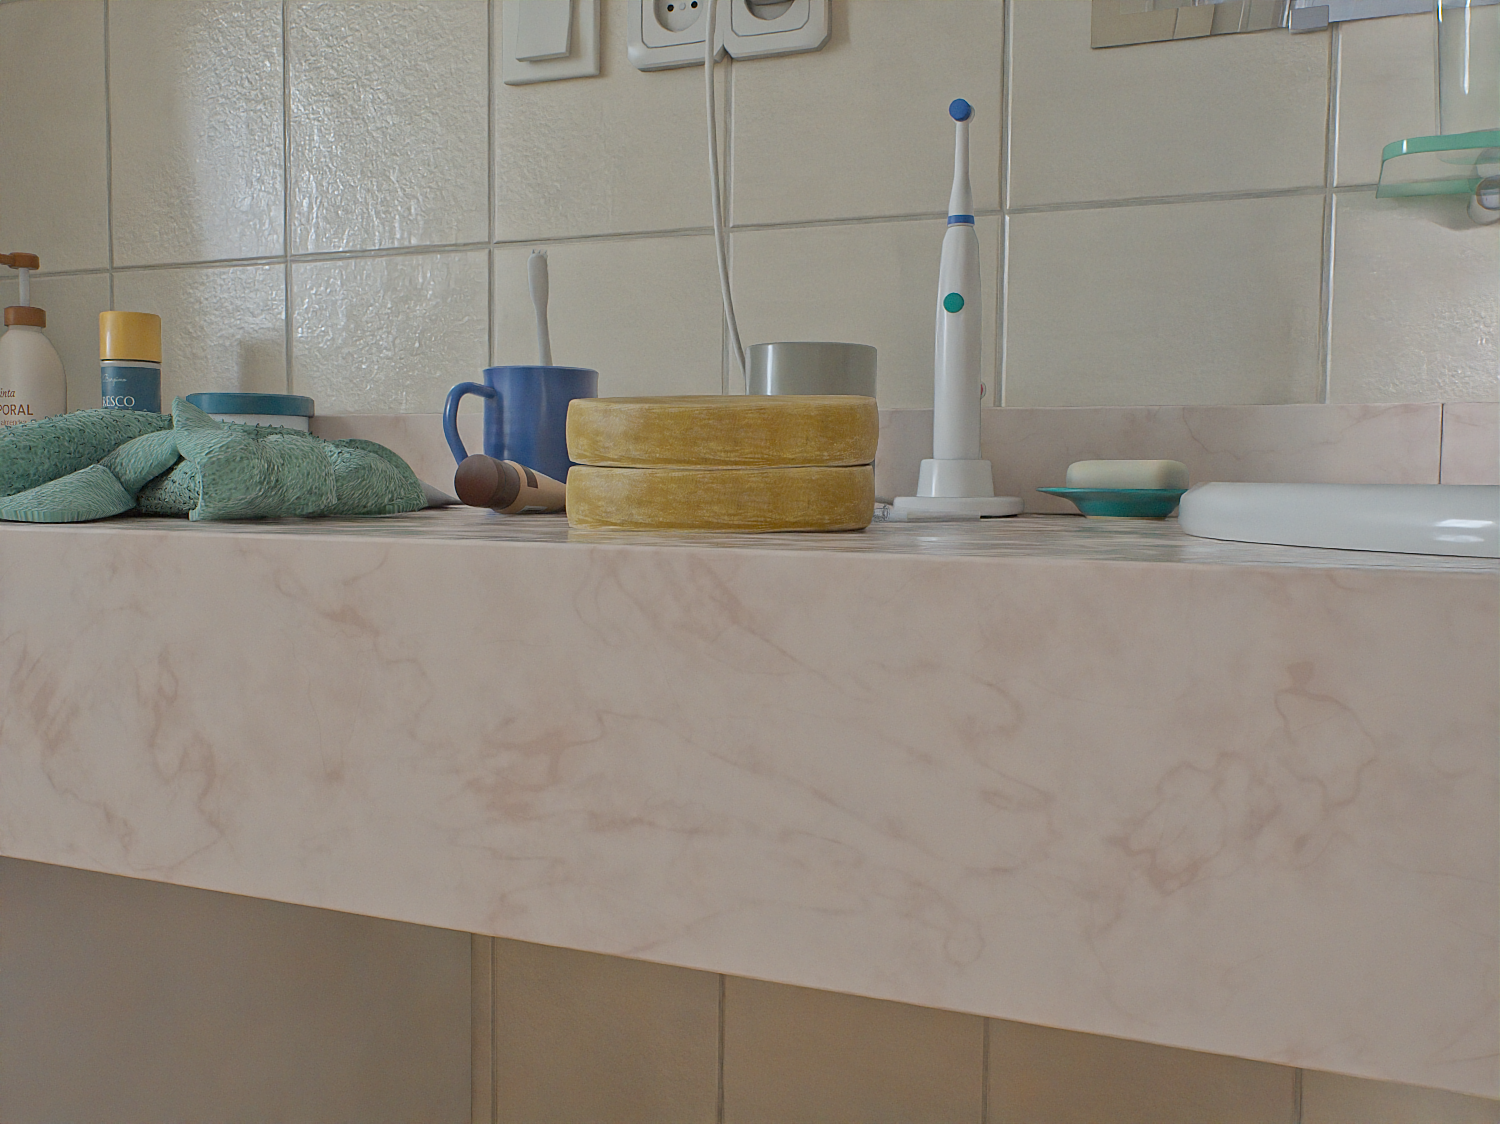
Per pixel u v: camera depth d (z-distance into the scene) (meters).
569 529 0.559
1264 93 0.840
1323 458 0.819
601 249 1.023
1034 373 0.903
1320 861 0.360
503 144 1.051
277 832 0.496
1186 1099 0.890
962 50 0.910
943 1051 0.952
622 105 1.010
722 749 0.425
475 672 0.459
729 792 0.425
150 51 1.182
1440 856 0.349
